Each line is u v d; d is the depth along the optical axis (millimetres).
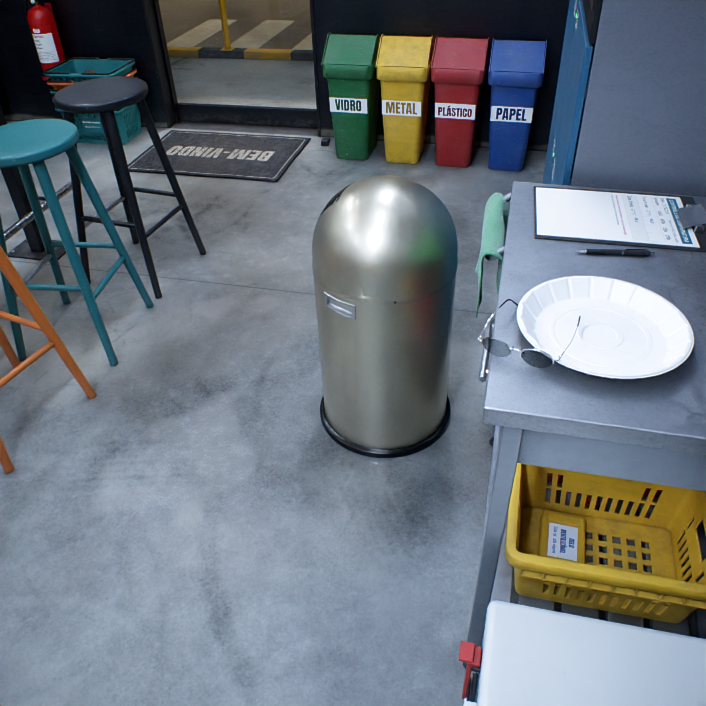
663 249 1200
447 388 1934
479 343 2278
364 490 1791
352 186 1589
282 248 2831
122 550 1661
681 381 918
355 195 1549
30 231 2798
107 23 3712
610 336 1002
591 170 1426
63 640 1474
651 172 1397
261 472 1852
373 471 1843
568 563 1180
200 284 2628
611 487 1400
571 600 1284
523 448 979
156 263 2767
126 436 1978
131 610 1530
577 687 953
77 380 2056
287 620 1502
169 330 2392
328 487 1803
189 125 4062
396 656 1428
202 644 1461
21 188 2679
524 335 970
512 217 1312
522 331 978
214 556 1641
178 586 1577
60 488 1826
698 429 845
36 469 1883
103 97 2212
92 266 2766
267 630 1484
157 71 3821
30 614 1526
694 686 946
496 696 948
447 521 1703
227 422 2012
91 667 1424
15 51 3957
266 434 1968
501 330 1023
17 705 1361
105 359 2271
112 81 2355
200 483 1827
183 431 1988
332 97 3350
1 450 1835
